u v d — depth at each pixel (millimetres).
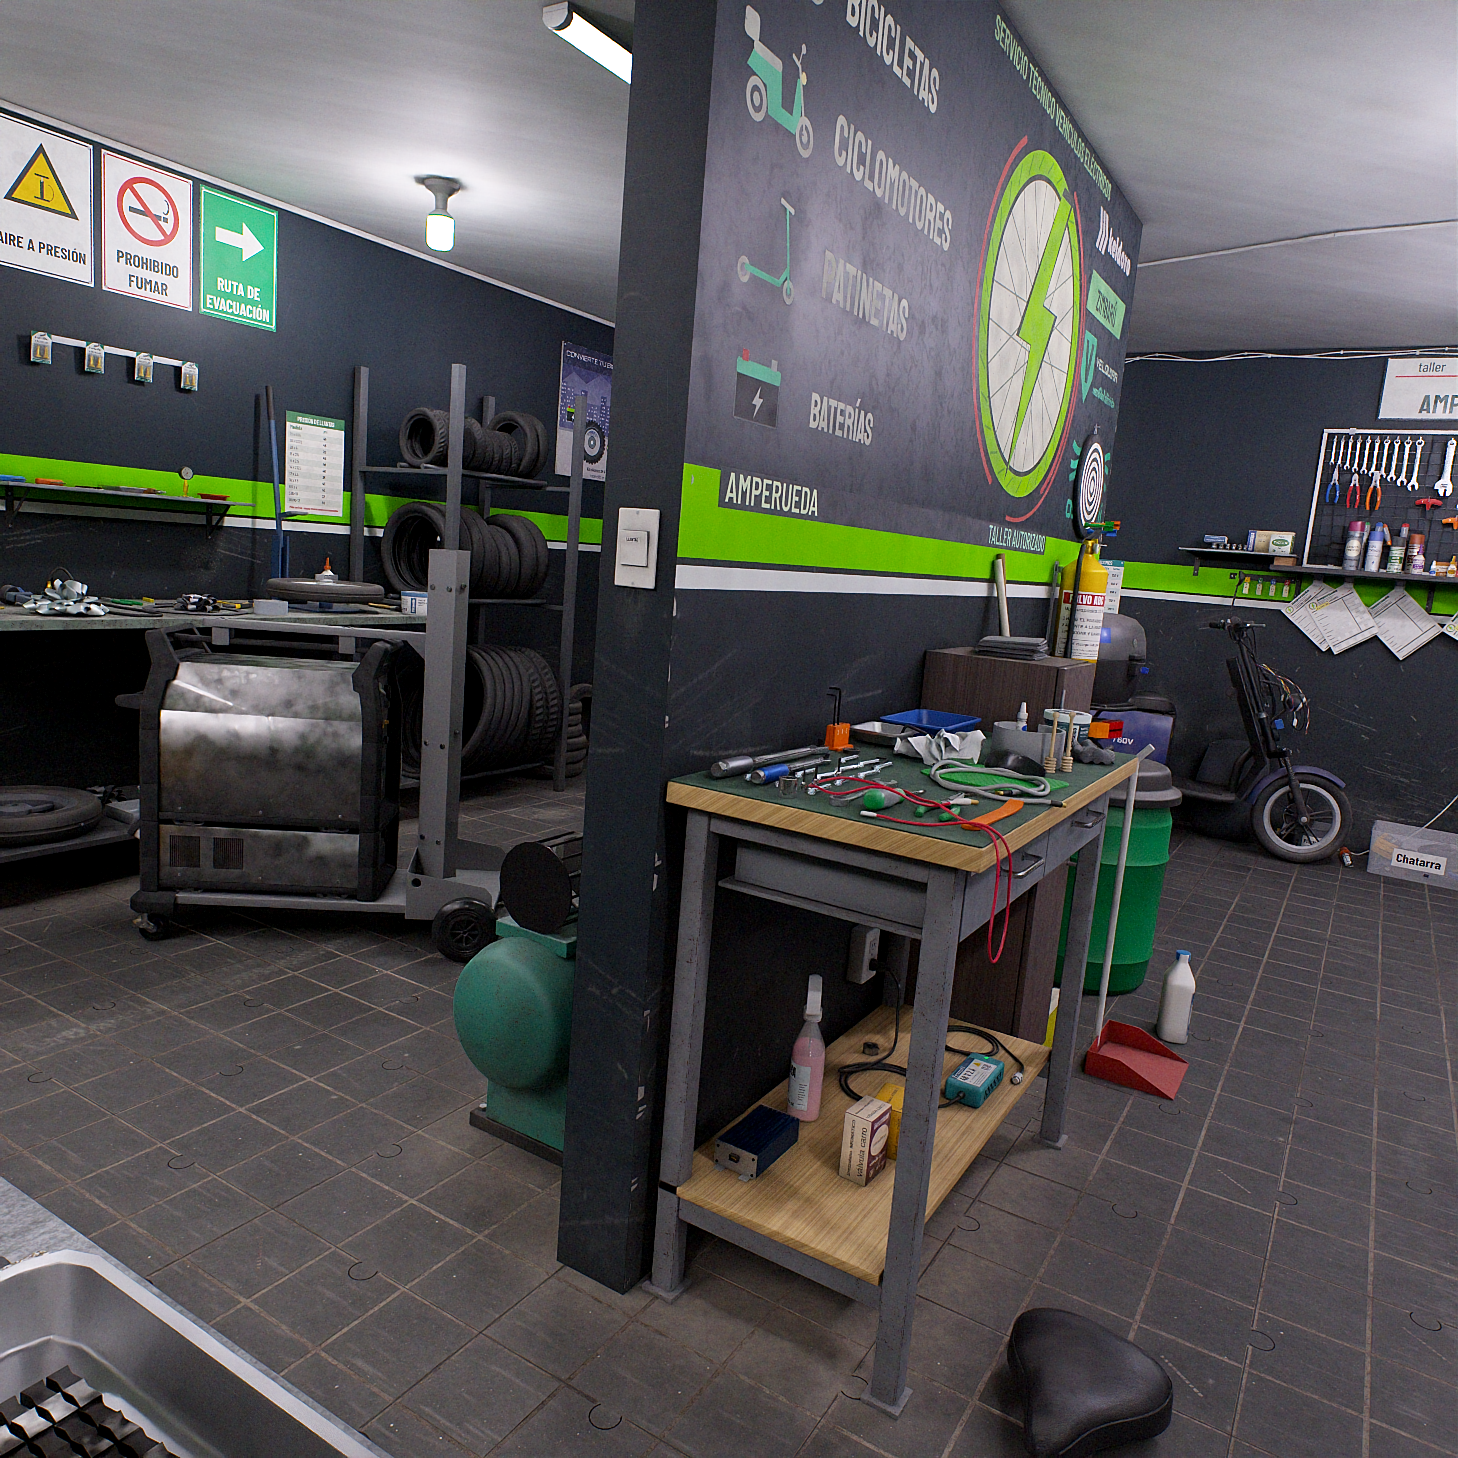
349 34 2686
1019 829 1515
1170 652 5646
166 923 3024
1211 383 5433
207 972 2846
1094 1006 3106
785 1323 1719
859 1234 1640
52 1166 1966
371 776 3026
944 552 2490
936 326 2257
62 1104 2169
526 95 2969
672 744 1634
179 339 3913
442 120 3202
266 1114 2194
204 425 4042
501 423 4930
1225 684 5522
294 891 3063
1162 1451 1526
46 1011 2555
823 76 1721
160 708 2945
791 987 2130
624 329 1583
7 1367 430
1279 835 5454
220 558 4175
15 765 3652
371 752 3016
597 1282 1778
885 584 2229
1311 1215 2142
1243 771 5244
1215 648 5531
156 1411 415
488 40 2656
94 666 3827
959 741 1947
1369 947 3847
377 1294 1708
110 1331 437
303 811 3030
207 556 4129
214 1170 1994
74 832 3282
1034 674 2348
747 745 1833
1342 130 2765
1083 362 3243
